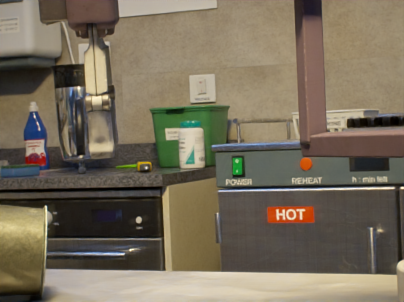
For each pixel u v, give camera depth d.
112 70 3.119
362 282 0.910
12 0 3.002
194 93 2.999
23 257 0.861
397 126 2.134
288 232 2.163
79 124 2.517
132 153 3.077
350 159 2.103
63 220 2.515
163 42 3.047
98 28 0.659
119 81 3.110
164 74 3.049
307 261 2.148
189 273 1.017
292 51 2.886
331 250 2.126
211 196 2.682
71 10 0.653
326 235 2.130
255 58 2.932
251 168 2.193
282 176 2.165
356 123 2.247
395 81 2.771
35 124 3.053
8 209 0.885
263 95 2.925
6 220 0.870
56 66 2.587
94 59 0.660
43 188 2.507
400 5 2.760
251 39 2.935
